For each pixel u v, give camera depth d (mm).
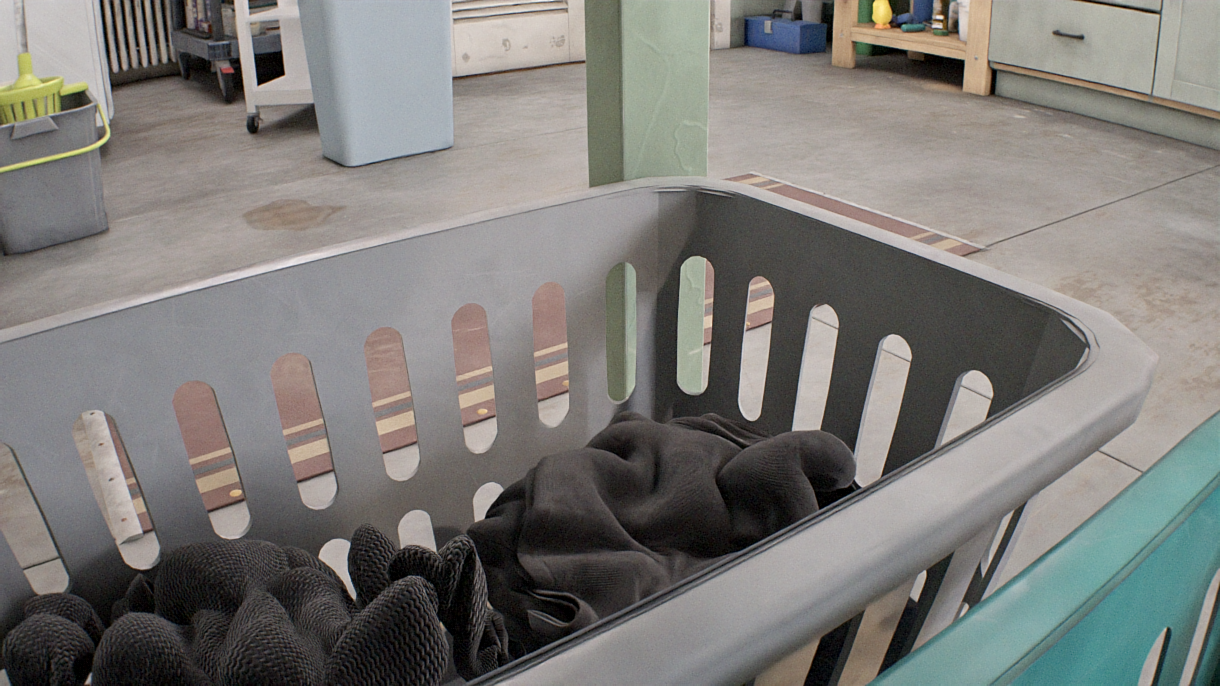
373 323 466
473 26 3222
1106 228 1689
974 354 414
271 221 1786
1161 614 247
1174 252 1569
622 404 571
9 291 1495
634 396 574
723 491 441
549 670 199
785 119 2546
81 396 389
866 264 459
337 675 297
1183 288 1409
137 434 408
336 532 480
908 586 315
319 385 457
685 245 554
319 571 380
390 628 308
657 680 200
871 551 237
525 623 399
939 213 1760
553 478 426
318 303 447
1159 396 1080
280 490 456
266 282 429
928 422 441
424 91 2184
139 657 286
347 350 461
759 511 422
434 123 2234
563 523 403
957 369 423
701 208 545
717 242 545
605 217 532
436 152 2256
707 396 573
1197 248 1592
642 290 558
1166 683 274
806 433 422
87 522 401
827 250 479
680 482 431
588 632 214
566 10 3427
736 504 432
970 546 335
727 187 539
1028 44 2753
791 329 509
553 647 210
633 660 203
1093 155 2238
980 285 406
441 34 2150
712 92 2929
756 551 240
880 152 2204
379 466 486
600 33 544
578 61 3561
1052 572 223
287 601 365
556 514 403
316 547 475
